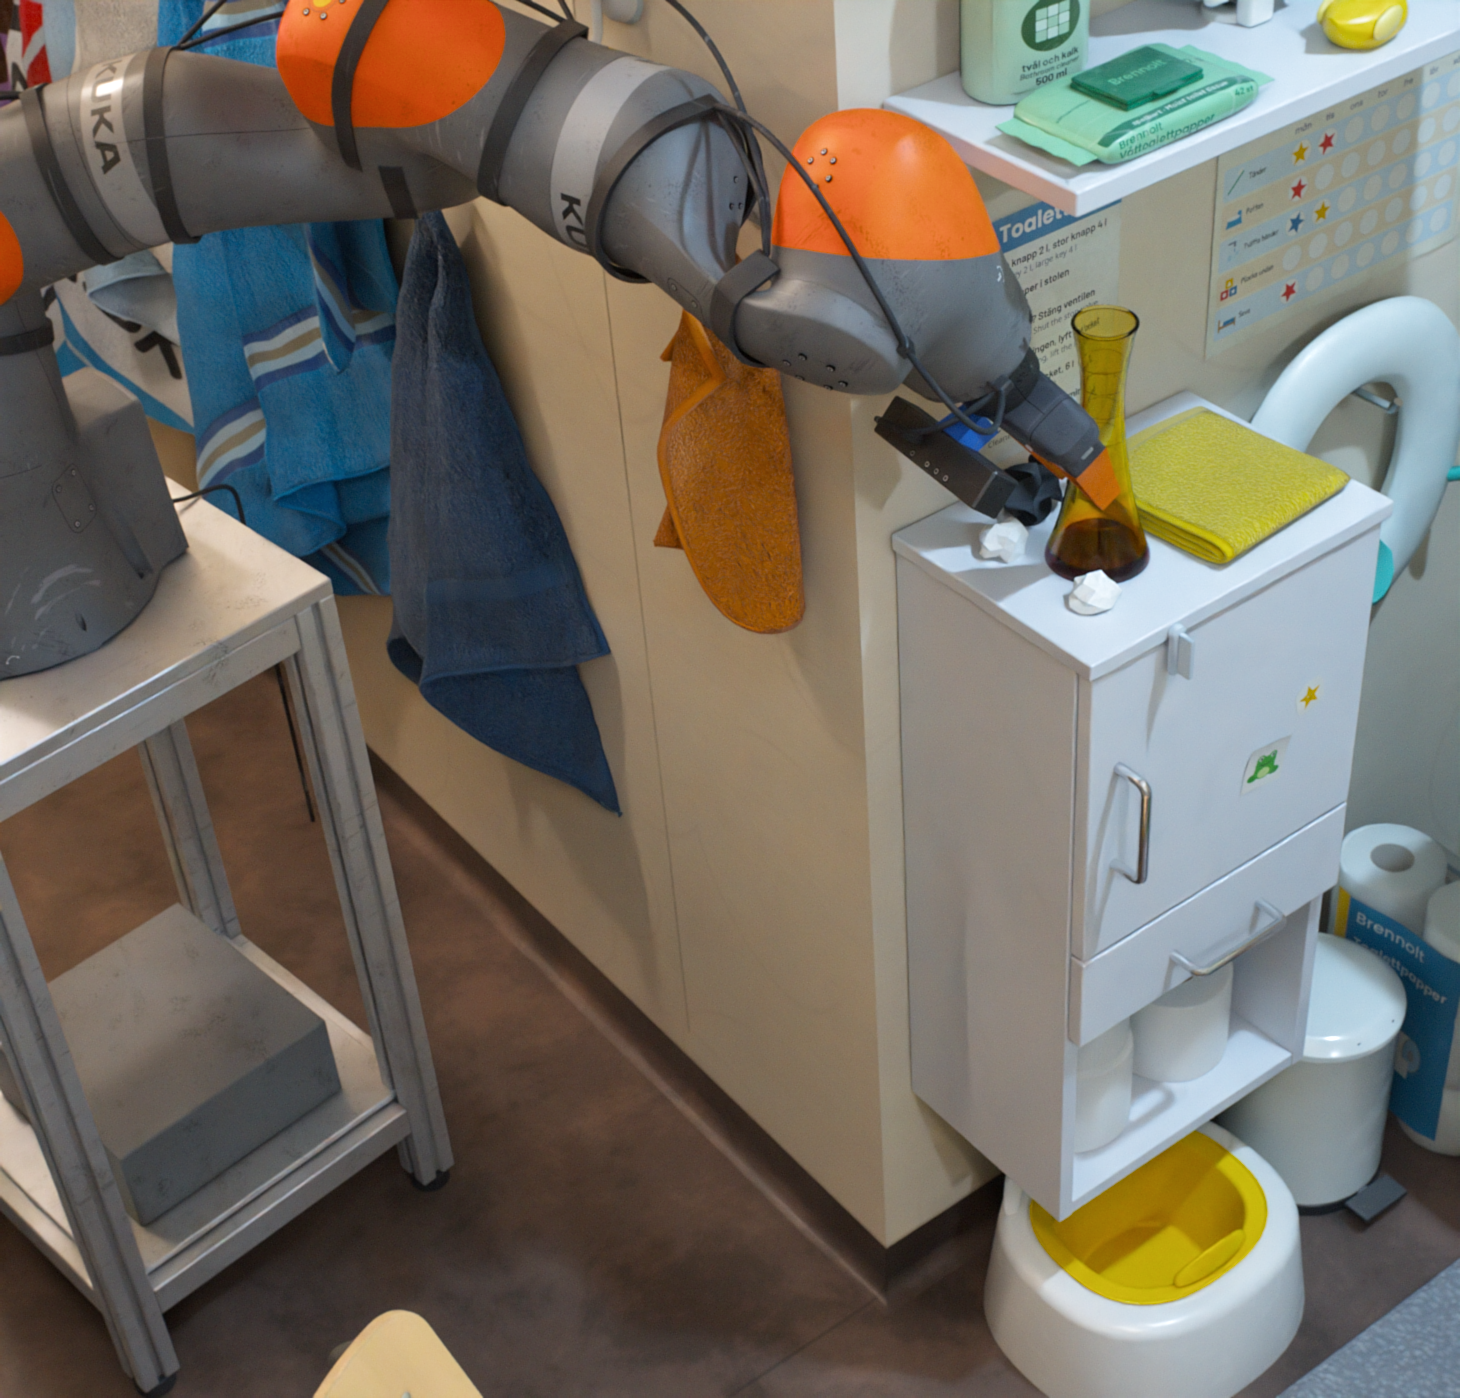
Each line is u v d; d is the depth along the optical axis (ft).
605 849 8.146
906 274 4.809
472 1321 7.781
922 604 6.014
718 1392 7.506
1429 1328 7.479
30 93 5.617
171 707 6.463
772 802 6.930
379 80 5.204
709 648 6.840
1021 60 5.111
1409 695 7.932
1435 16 5.397
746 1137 8.201
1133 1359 7.144
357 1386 4.674
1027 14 5.052
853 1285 7.791
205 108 5.561
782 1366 7.565
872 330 4.827
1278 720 6.131
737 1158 8.231
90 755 6.333
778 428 5.850
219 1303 7.906
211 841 8.339
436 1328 7.769
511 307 6.953
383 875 7.340
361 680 9.508
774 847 7.047
